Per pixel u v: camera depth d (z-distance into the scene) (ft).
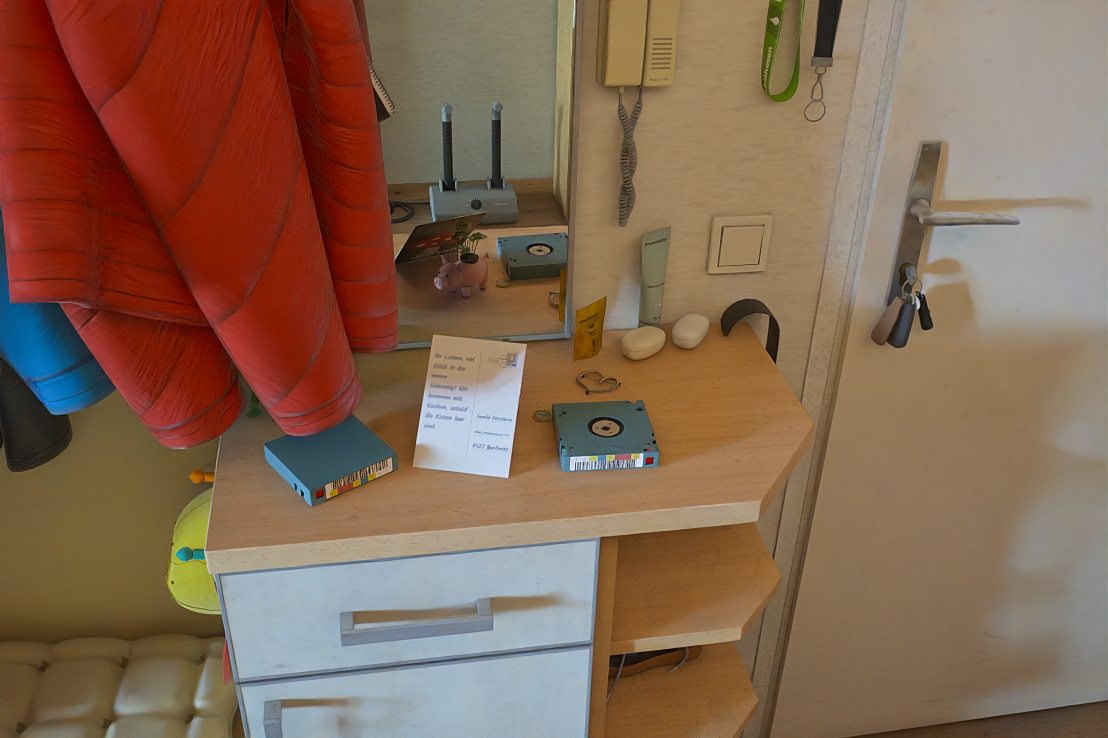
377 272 3.580
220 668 4.757
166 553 4.889
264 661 3.800
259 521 3.598
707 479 3.858
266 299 3.256
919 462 5.406
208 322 3.356
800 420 4.188
